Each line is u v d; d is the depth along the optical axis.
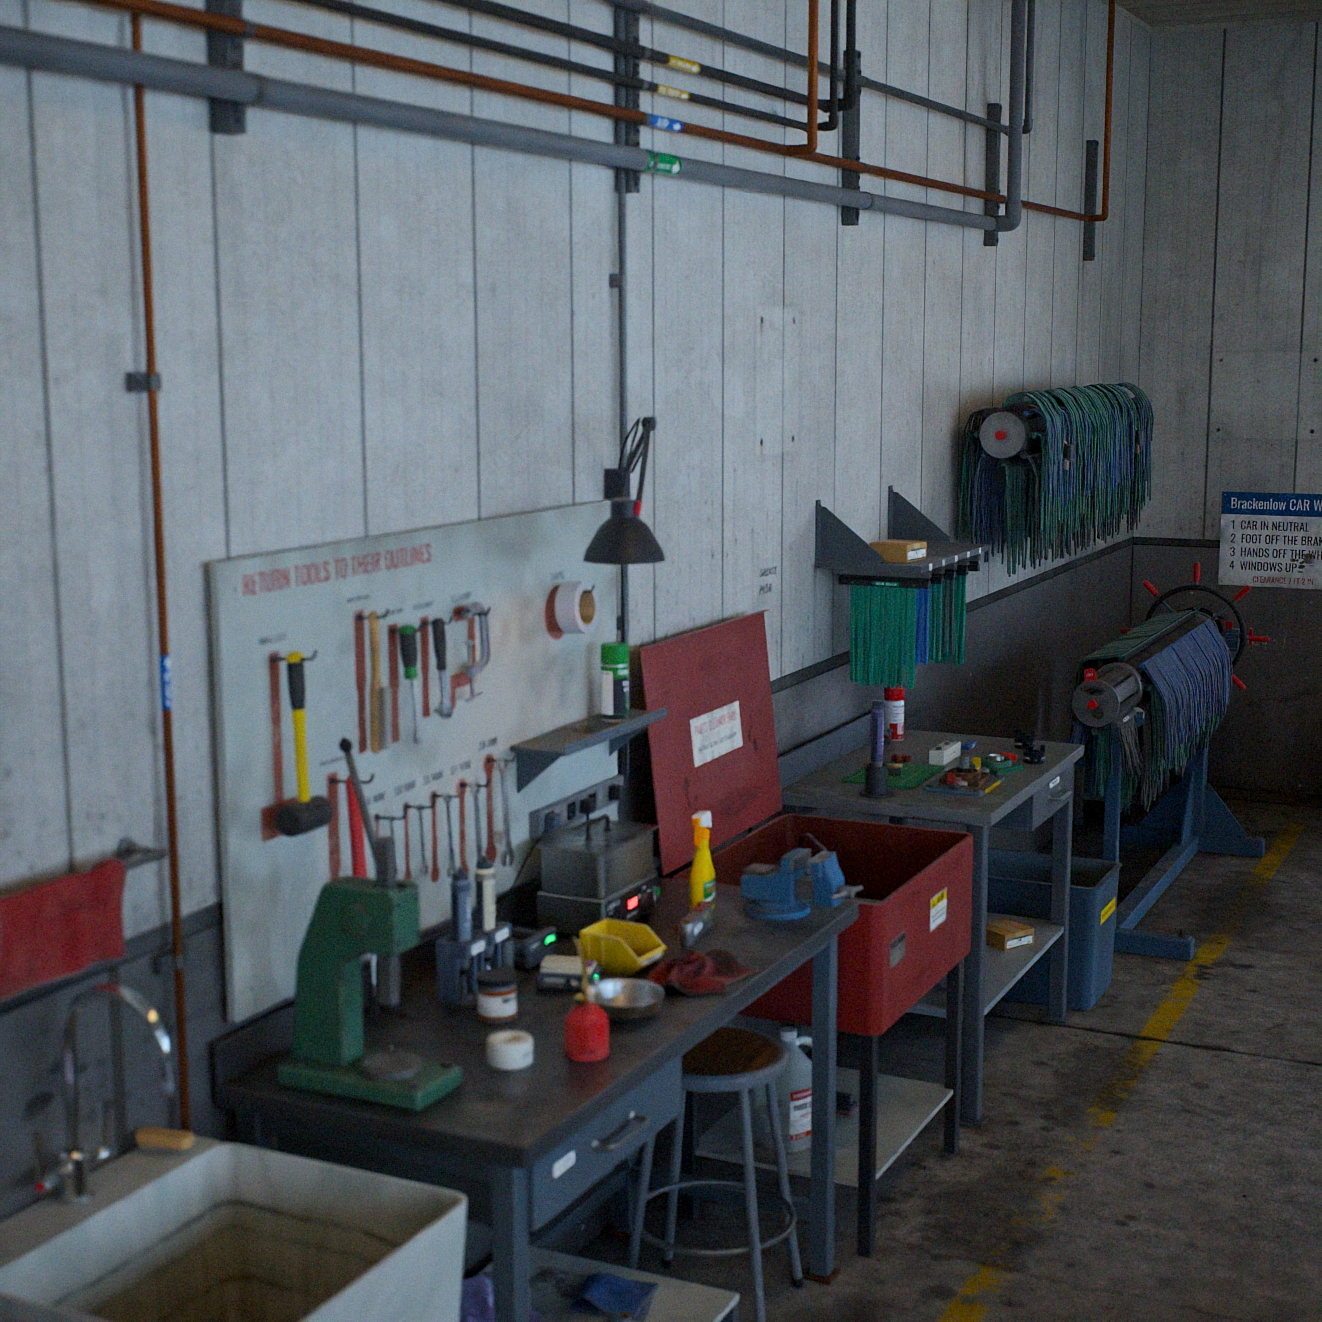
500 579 4.069
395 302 3.712
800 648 5.710
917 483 6.567
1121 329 9.072
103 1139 3.040
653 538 3.956
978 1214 4.882
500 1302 3.193
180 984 3.227
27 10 2.819
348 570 3.575
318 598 3.498
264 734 3.383
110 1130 3.145
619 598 4.640
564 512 4.298
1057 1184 5.054
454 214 3.877
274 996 3.461
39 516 2.910
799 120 5.432
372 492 3.686
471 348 3.968
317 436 3.518
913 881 4.684
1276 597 9.328
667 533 4.852
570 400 4.357
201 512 3.243
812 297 5.608
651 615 4.802
